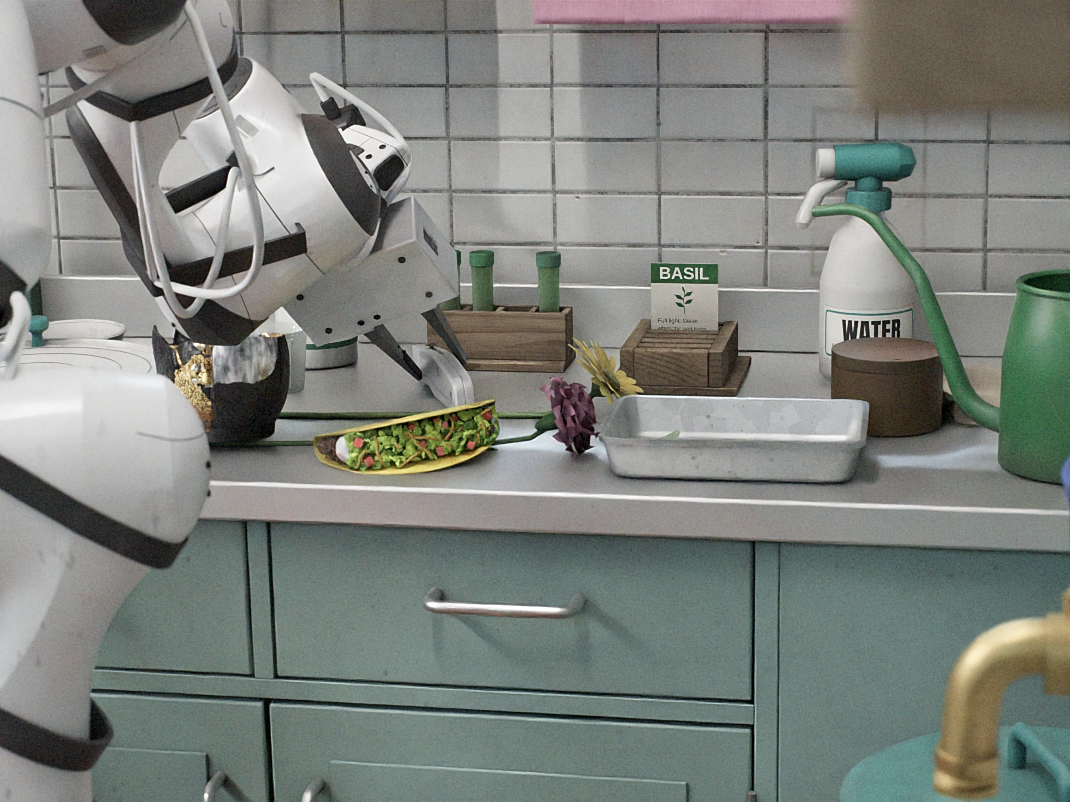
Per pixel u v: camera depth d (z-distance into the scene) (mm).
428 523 1685
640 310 2109
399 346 1960
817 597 1663
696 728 1708
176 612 1769
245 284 1497
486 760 1747
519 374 2030
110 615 1198
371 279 1847
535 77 2119
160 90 1484
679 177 2115
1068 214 2054
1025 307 1655
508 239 2161
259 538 1740
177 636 1773
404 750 1759
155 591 1768
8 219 1187
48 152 2231
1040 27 279
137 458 1158
